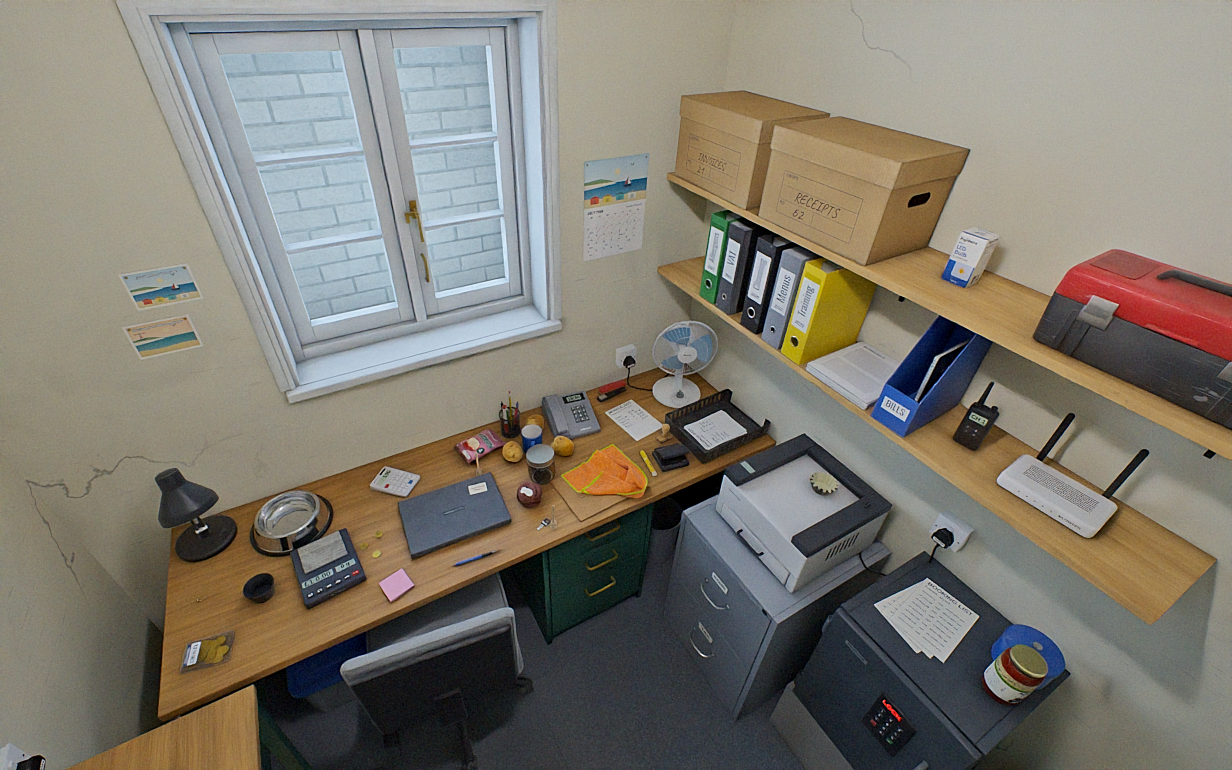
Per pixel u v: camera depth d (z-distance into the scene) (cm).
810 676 172.0
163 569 185.4
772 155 147.4
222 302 149.9
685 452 201.5
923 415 136.1
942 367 132.8
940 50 128.9
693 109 169.6
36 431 144.5
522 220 196.7
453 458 206.2
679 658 221.1
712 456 206.9
